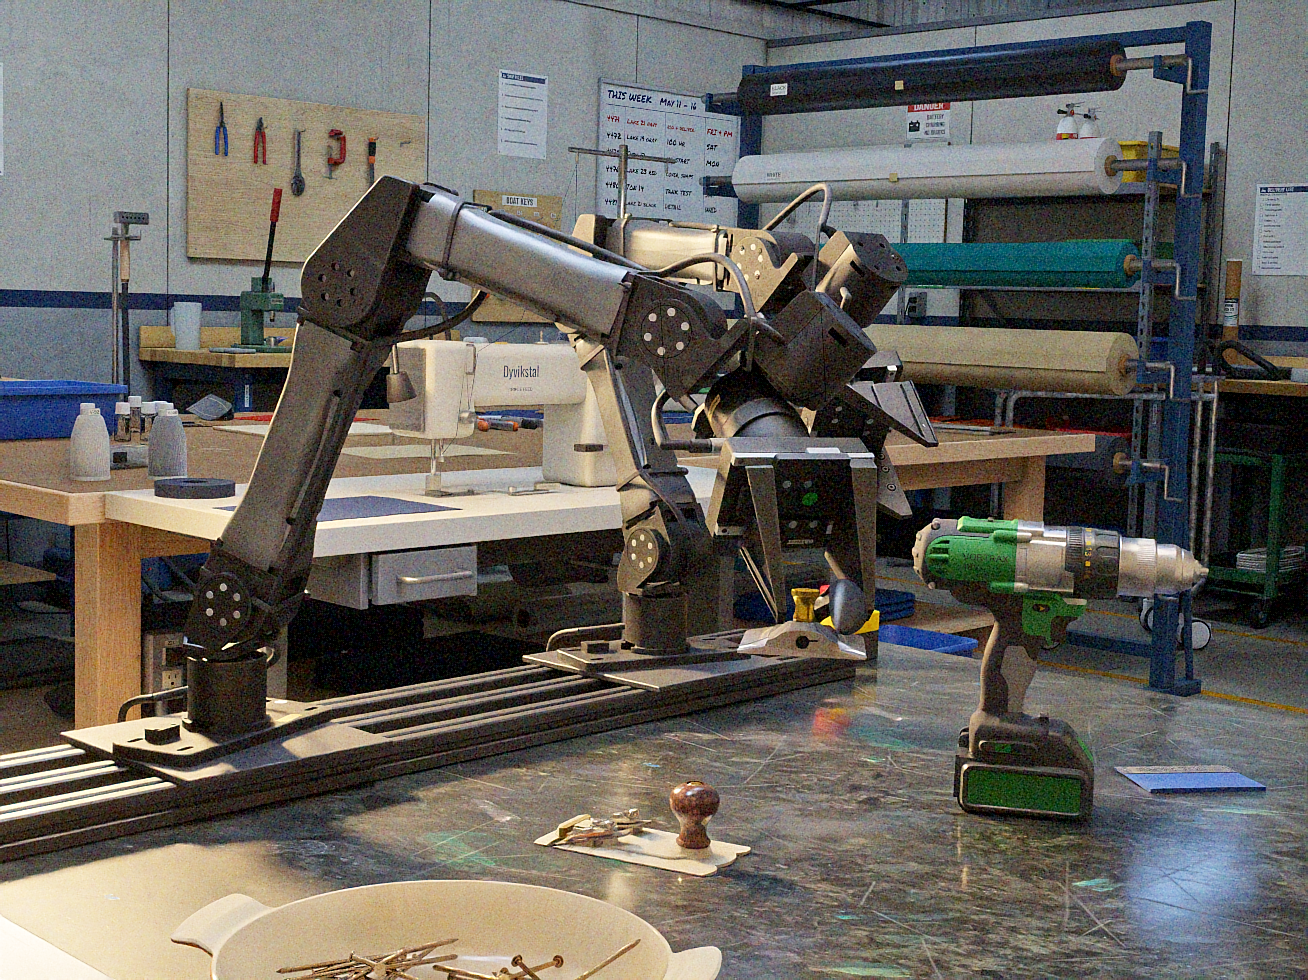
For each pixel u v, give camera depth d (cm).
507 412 508.9
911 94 545.0
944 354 536.5
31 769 134.6
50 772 131.5
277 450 134.9
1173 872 125.2
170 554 301.7
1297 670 571.8
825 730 164.7
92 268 638.0
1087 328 766.1
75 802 124.0
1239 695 530.8
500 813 134.9
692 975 89.6
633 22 817.7
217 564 137.0
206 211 666.3
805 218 869.2
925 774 150.0
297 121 691.2
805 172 572.0
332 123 702.8
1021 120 784.1
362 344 132.0
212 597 136.3
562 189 795.6
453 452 369.5
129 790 127.3
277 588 134.6
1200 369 615.3
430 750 147.3
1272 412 709.6
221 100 666.7
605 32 805.8
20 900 112.7
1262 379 607.6
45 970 64.3
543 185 787.4
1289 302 702.4
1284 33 698.5
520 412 511.0
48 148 622.2
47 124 621.1
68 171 628.2
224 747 135.2
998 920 114.2
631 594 178.2
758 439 118.2
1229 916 116.3
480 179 761.6
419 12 730.9
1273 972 106.4
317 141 698.6
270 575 135.8
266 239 685.9
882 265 152.7
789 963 105.7
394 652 391.0
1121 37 517.8
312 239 700.9
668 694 167.5
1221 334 723.2
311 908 100.9
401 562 254.4
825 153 571.6
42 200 622.3
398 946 103.2
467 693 166.2
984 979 104.0
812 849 128.2
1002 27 788.6
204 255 667.3
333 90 704.4
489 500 283.5
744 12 871.1
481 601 469.8
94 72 631.9
